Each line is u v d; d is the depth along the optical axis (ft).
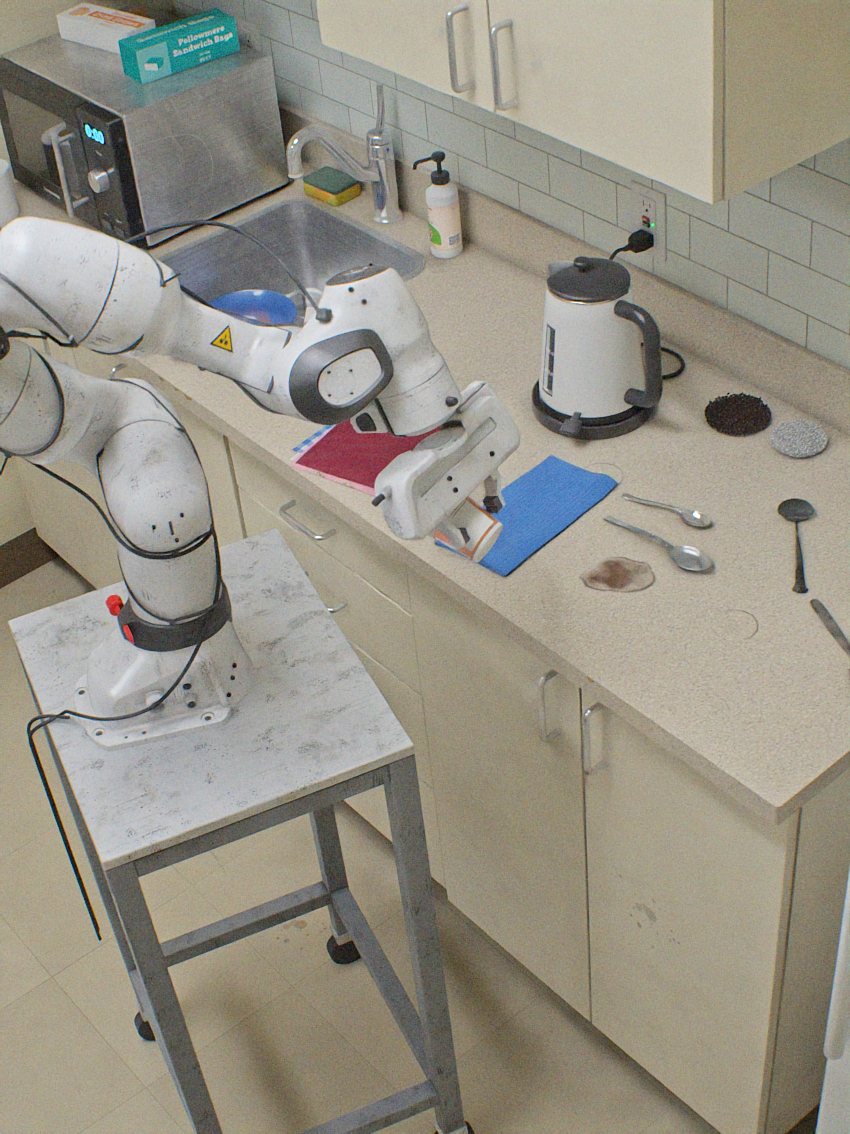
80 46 10.096
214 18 9.658
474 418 6.077
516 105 6.956
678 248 8.216
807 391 7.899
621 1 6.169
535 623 7.014
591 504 7.567
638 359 7.895
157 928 9.702
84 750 6.561
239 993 9.298
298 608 7.105
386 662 8.440
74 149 9.671
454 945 9.436
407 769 6.503
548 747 7.487
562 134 6.826
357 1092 8.736
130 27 9.817
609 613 7.021
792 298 7.751
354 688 6.704
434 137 9.374
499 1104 8.606
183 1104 7.993
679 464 7.762
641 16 6.127
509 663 7.400
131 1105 8.773
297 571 7.293
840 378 7.678
